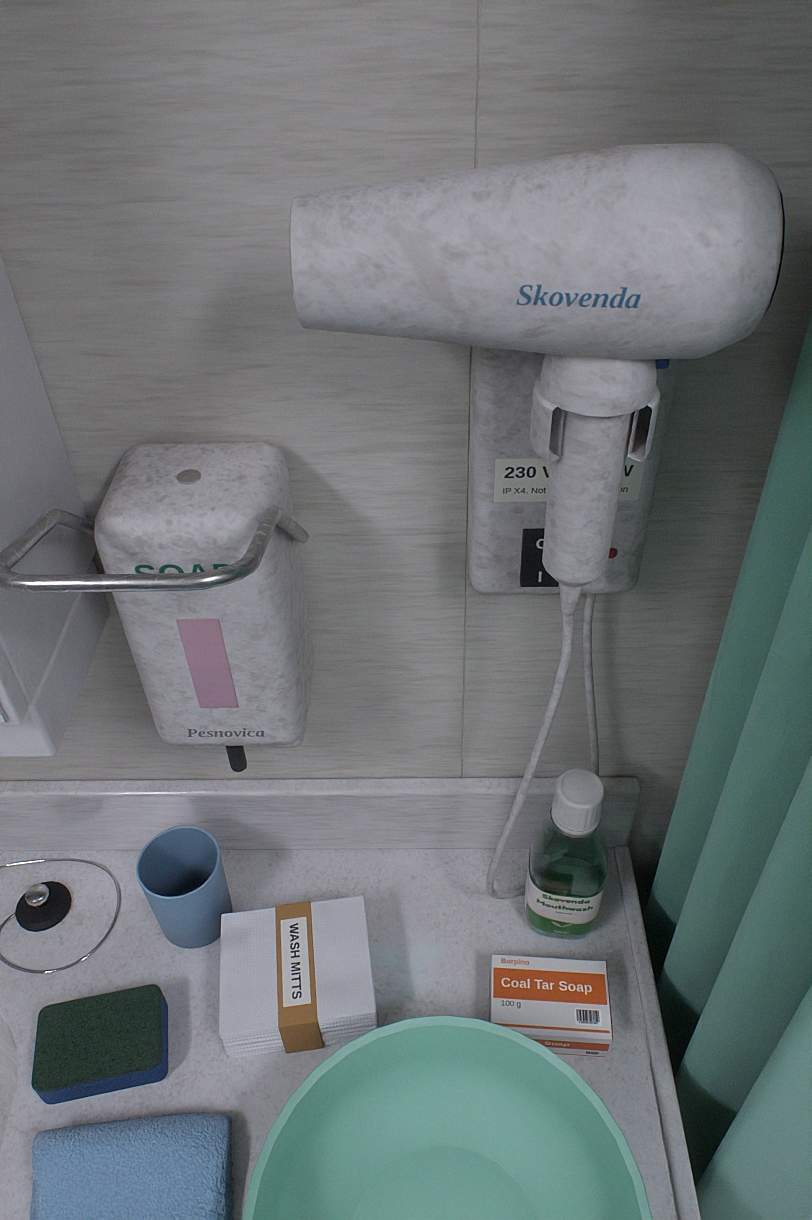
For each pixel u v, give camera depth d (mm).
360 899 751
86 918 800
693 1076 713
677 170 348
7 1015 739
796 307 504
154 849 759
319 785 790
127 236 481
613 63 425
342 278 366
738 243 346
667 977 769
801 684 509
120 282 498
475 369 488
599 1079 690
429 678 711
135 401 548
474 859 834
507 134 446
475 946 772
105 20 415
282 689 584
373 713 740
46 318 513
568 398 411
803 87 430
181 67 428
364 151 452
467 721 746
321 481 586
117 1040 689
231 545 501
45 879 830
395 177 460
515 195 353
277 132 446
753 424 554
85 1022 700
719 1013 638
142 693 727
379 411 551
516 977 715
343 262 363
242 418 555
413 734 758
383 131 445
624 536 550
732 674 618
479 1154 652
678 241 346
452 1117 659
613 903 798
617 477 448
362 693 724
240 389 542
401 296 368
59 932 791
